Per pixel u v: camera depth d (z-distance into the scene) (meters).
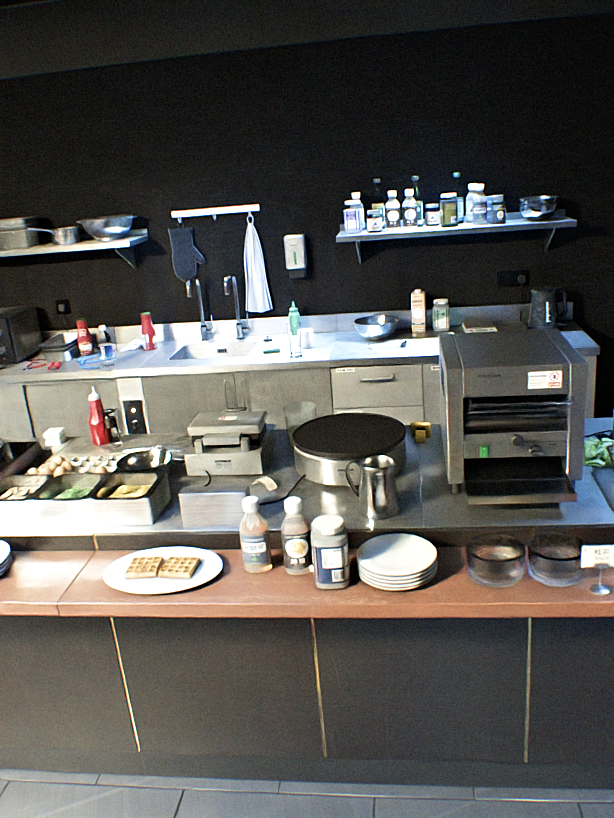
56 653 2.216
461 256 3.979
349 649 2.077
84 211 4.150
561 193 3.807
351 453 2.144
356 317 4.139
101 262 4.239
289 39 3.678
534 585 1.723
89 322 4.373
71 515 2.100
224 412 2.468
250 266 4.114
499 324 4.026
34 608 1.840
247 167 3.960
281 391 3.764
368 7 3.585
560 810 2.099
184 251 4.114
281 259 4.106
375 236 3.727
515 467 2.076
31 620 2.185
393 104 3.763
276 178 3.961
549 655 2.004
